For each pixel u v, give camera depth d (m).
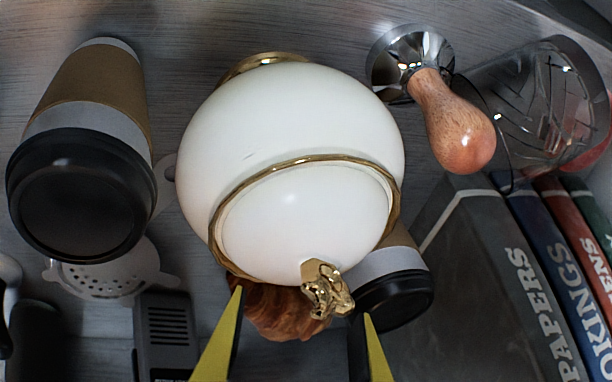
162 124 0.261
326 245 0.183
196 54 0.231
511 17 0.249
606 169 0.399
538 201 0.355
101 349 0.438
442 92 0.224
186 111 0.258
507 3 0.240
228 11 0.216
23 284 0.348
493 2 0.238
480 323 0.299
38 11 0.183
